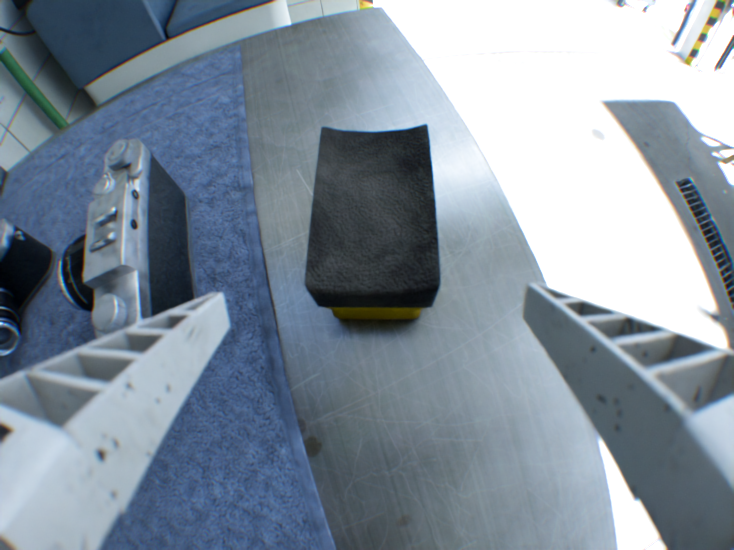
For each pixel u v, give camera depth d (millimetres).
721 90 1532
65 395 51
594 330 64
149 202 178
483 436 179
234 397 192
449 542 158
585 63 1544
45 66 464
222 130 267
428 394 190
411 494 171
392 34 306
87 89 541
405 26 1696
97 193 160
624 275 1104
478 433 179
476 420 182
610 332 70
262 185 247
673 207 1186
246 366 198
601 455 165
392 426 185
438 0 1818
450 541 158
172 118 282
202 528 163
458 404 186
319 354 202
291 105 275
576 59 1557
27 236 205
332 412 190
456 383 190
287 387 193
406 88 272
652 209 1189
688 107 1427
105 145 284
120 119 296
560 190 1245
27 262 205
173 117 282
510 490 165
